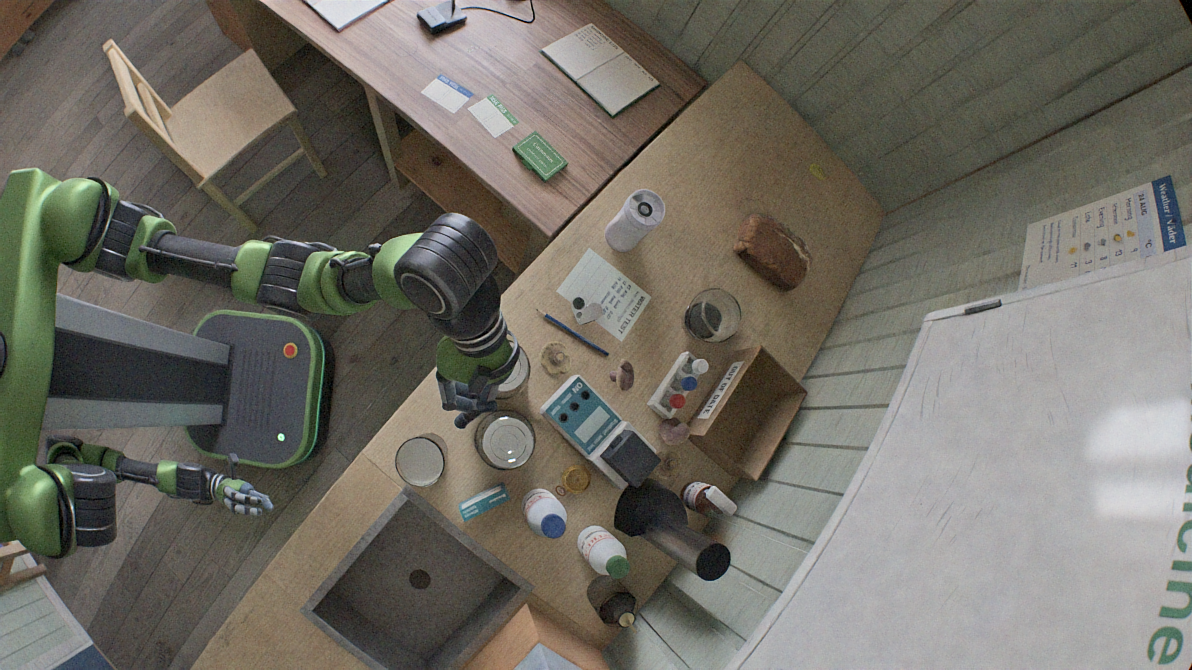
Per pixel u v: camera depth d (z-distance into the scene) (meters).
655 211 0.736
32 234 0.350
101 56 1.394
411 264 0.365
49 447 0.569
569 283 0.819
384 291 0.426
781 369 0.793
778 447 0.826
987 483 0.230
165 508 1.306
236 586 1.332
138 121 0.729
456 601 0.816
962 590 0.195
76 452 0.600
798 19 0.807
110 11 1.415
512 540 0.741
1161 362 0.123
